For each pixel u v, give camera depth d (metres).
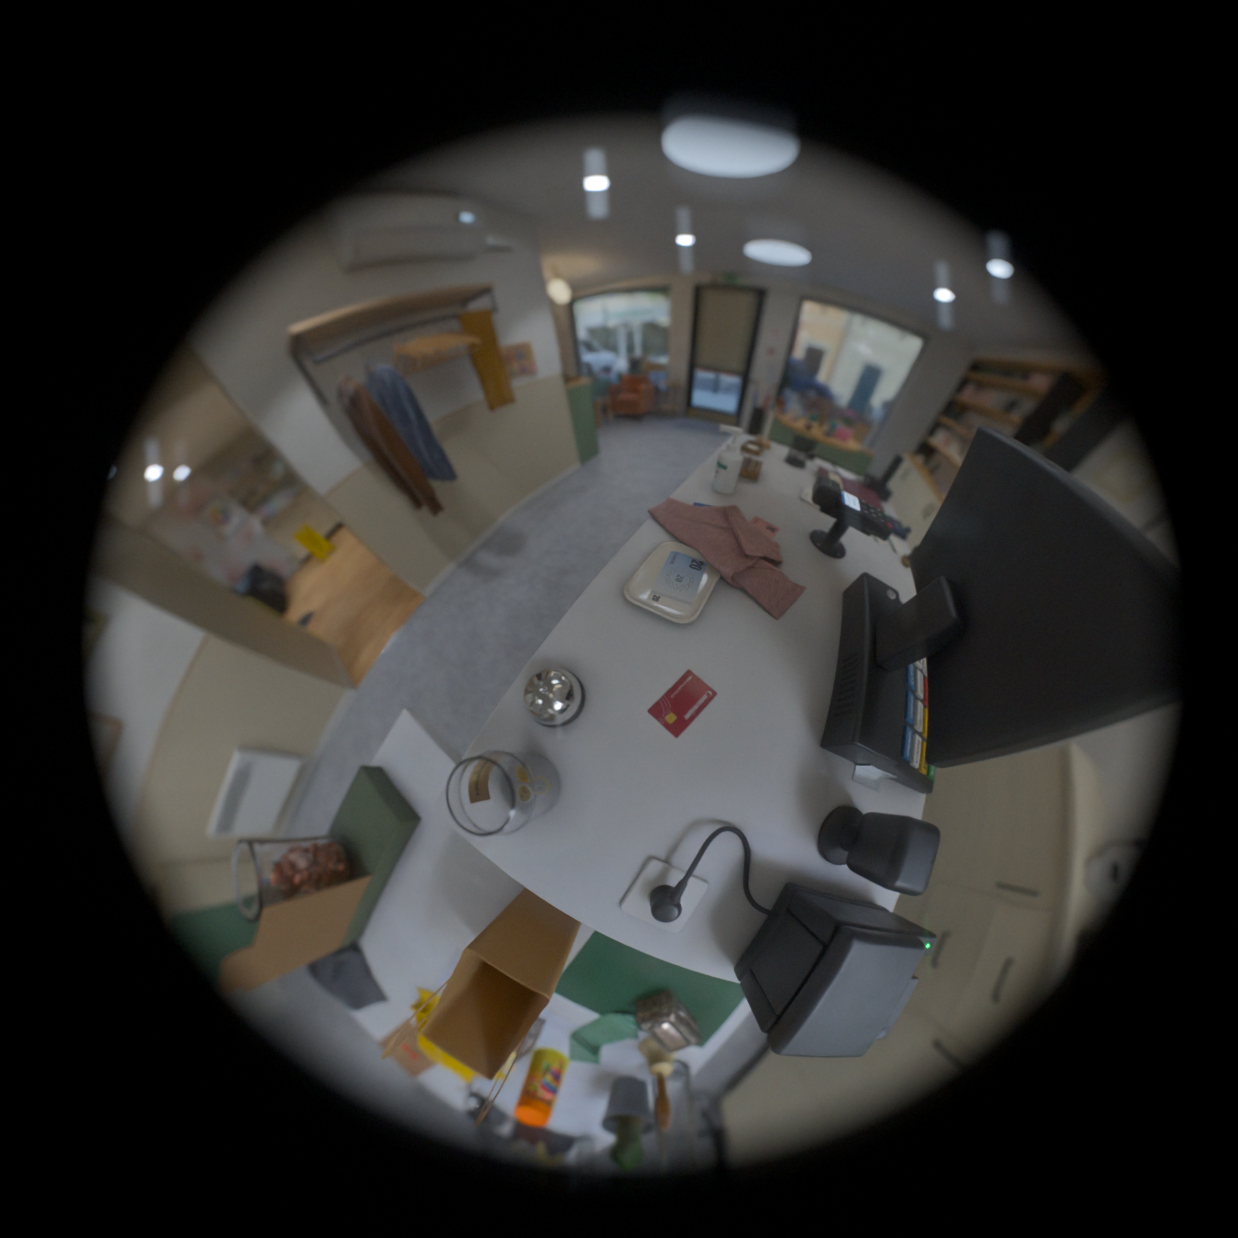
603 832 0.248
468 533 1.660
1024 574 0.070
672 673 0.337
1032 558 0.062
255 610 0.710
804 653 0.343
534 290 0.725
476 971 0.181
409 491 0.981
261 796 0.539
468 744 1.115
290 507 1.642
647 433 2.870
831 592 0.397
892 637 0.234
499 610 1.492
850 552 0.451
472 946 0.136
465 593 1.578
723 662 0.342
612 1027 0.165
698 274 1.234
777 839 0.231
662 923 0.188
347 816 0.291
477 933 0.256
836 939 0.097
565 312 2.092
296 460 0.456
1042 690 0.050
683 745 0.293
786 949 0.125
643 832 0.247
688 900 0.201
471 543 1.732
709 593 0.379
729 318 1.651
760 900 0.197
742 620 0.372
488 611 1.493
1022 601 0.073
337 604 1.668
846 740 0.231
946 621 0.153
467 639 1.403
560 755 0.291
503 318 0.771
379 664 1.339
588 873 0.224
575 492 2.098
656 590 0.394
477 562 1.719
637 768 0.283
